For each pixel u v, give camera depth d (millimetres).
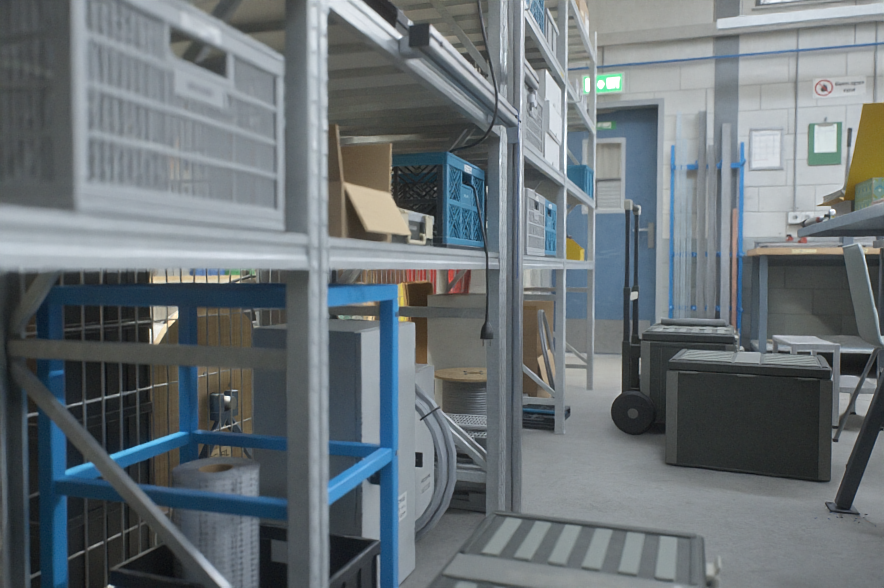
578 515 2185
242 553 1336
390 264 1256
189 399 1554
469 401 2650
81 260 600
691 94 5789
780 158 5593
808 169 5545
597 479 2560
